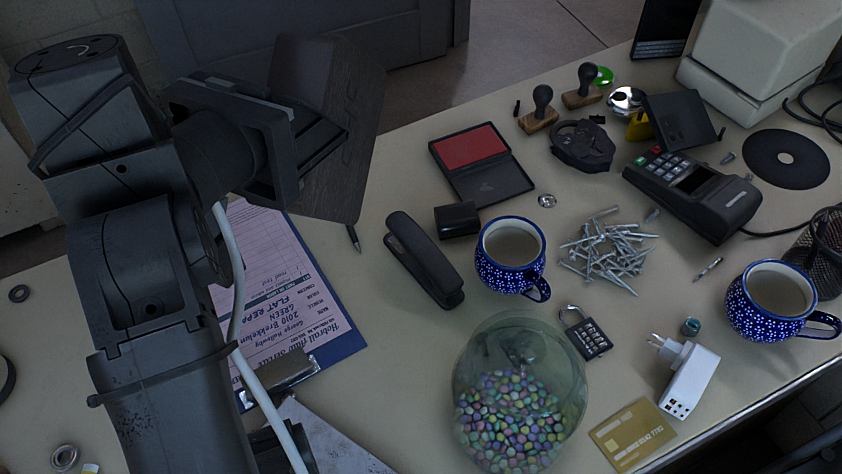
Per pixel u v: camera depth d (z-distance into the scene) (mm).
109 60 333
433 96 2433
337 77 518
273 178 448
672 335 824
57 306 879
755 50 937
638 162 948
